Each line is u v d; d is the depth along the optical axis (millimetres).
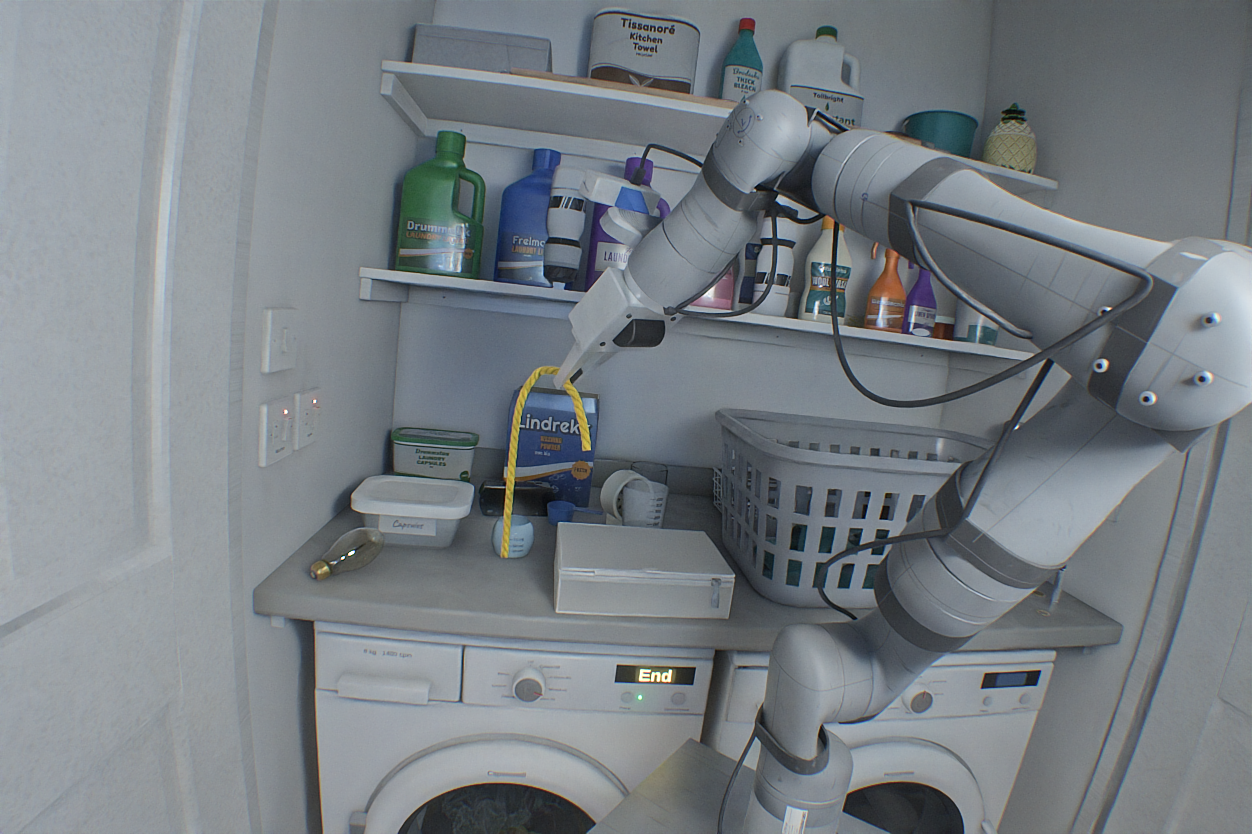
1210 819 679
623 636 815
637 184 617
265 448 747
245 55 533
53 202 355
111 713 437
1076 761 967
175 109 461
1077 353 278
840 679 504
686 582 837
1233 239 790
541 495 1186
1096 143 1085
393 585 827
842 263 1242
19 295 338
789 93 1232
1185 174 886
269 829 795
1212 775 693
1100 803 887
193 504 547
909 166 362
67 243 372
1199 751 718
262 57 606
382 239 1163
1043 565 347
